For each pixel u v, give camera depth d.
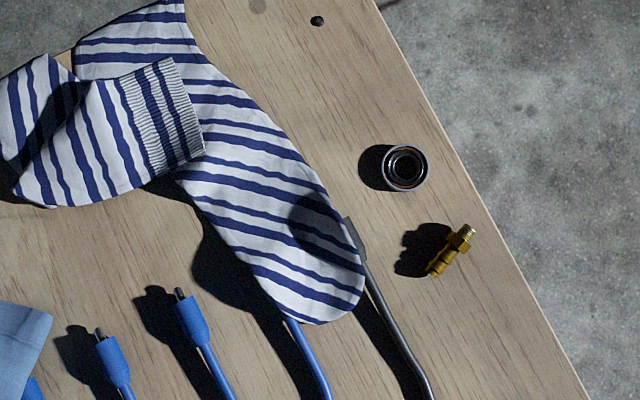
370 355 0.399
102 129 0.401
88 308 0.404
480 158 1.220
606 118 1.227
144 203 0.412
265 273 0.387
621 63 1.239
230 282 0.405
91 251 0.408
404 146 0.408
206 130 0.409
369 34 0.423
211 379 0.399
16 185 0.399
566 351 1.178
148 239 0.409
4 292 0.406
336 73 0.420
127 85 0.415
